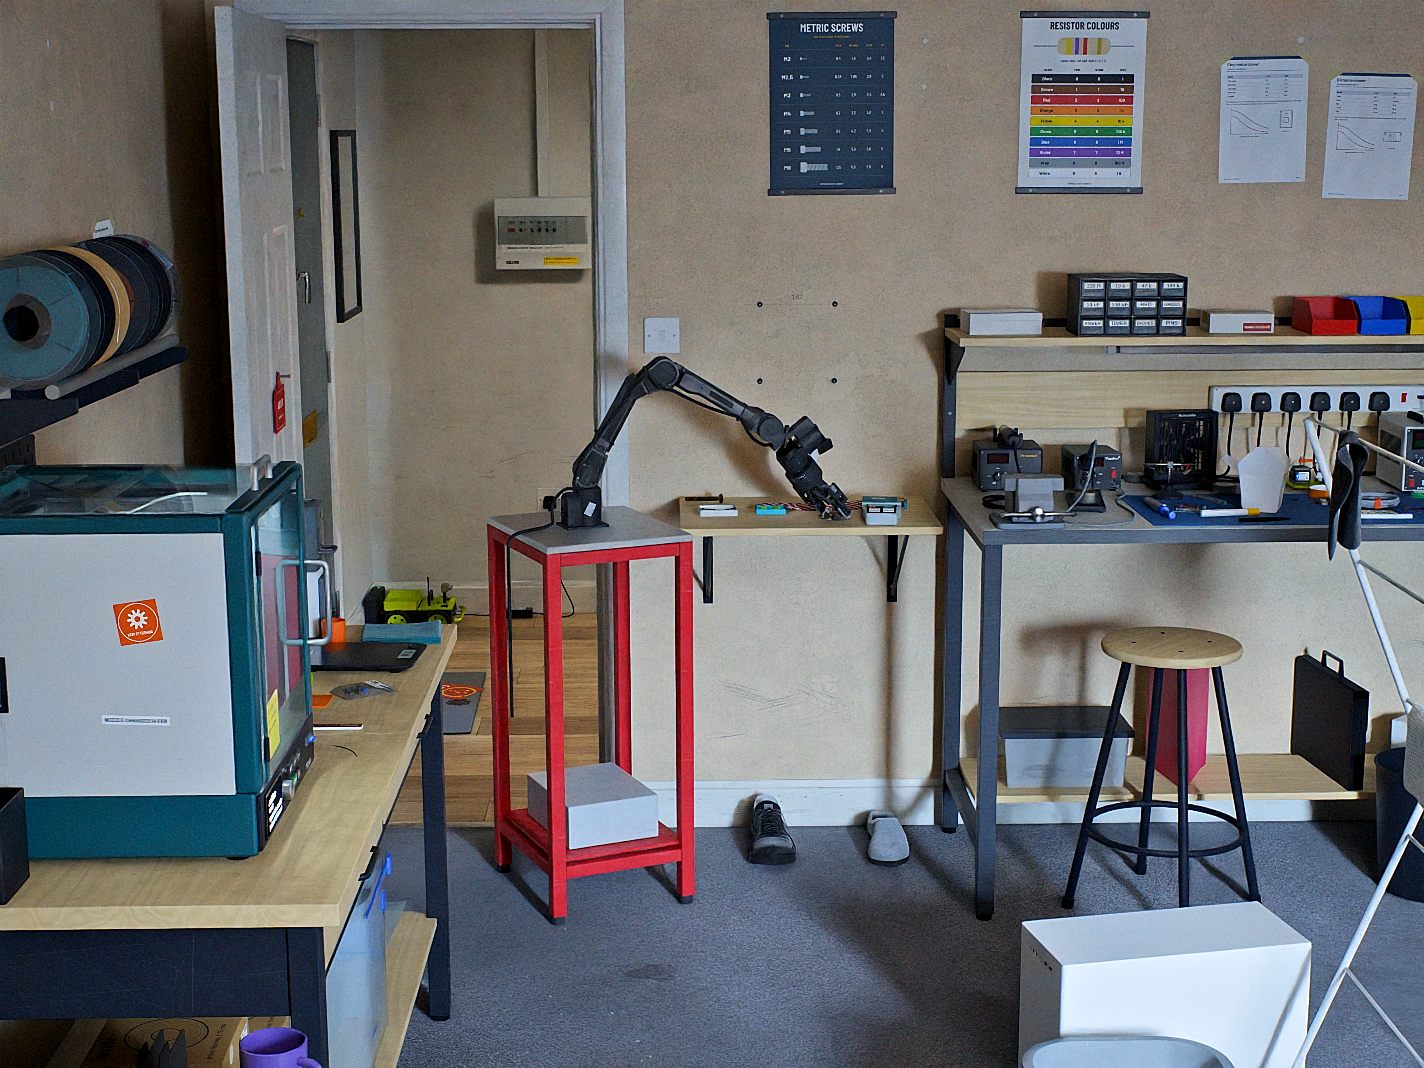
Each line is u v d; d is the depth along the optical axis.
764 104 5.014
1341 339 4.841
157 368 3.829
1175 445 4.981
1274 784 5.060
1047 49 5.001
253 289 4.456
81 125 3.899
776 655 5.274
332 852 2.807
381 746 3.286
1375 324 4.866
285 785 2.894
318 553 3.961
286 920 2.623
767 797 5.275
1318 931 4.636
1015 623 5.273
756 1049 4.055
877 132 5.029
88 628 2.690
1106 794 4.989
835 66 4.997
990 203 5.071
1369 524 4.537
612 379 5.114
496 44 7.308
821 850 5.164
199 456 4.855
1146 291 4.952
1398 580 5.274
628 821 4.781
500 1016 4.209
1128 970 3.593
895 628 5.268
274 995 2.668
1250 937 3.684
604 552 4.574
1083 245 5.096
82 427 3.890
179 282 4.670
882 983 4.364
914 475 5.195
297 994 2.663
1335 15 5.005
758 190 5.053
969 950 4.537
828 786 5.336
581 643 7.234
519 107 7.350
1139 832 4.960
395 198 7.401
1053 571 5.249
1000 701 5.311
